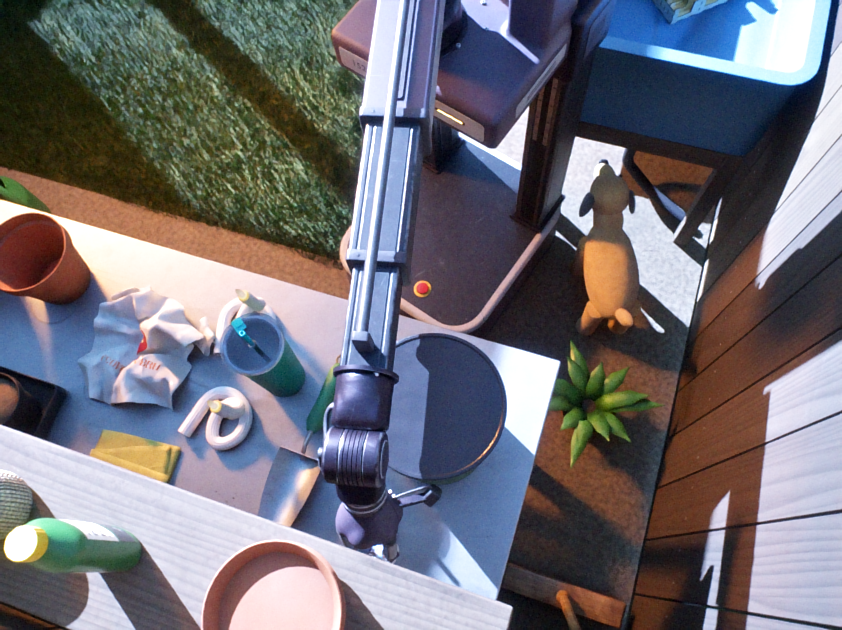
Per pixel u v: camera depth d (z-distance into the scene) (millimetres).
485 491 1143
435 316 1918
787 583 989
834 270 1139
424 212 2030
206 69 2582
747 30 1840
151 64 2604
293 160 2420
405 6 991
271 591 712
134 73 2601
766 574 1067
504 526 1122
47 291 1224
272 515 1140
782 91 1500
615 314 1865
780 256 1436
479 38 1190
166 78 2559
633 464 1989
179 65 2584
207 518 768
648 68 1559
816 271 1215
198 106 2528
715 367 1689
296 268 2278
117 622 738
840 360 1023
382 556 985
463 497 1142
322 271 2268
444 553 1115
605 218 1919
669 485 1806
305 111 2485
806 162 1442
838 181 1233
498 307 1981
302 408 1213
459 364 993
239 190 2395
